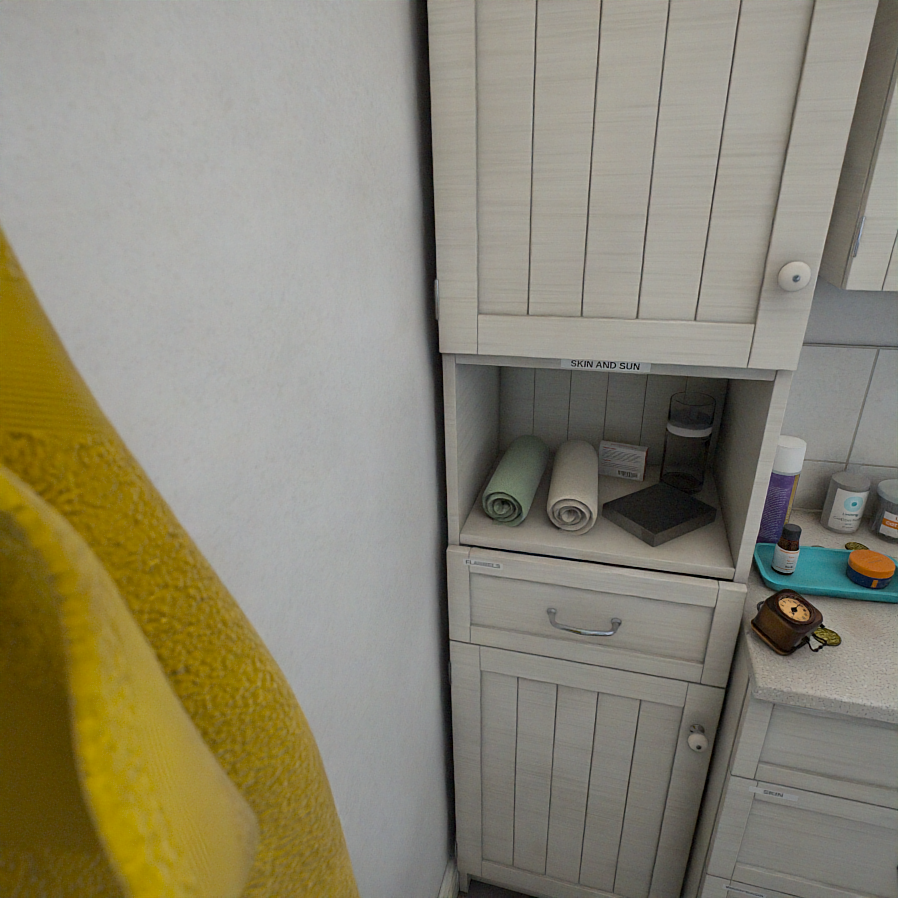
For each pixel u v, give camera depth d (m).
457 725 1.109
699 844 1.036
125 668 0.127
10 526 0.145
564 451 1.073
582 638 0.959
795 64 0.598
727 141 0.639
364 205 0.599
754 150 0.636
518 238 0.736
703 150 0.648
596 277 0.730
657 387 1.088
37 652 0.163
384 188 0.643
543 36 0.645
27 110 0.264
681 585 0.865
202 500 0.402
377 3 0.586
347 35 0.534
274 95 0.437
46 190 0.276
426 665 0.981
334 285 0.554
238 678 0.224
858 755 0.810
